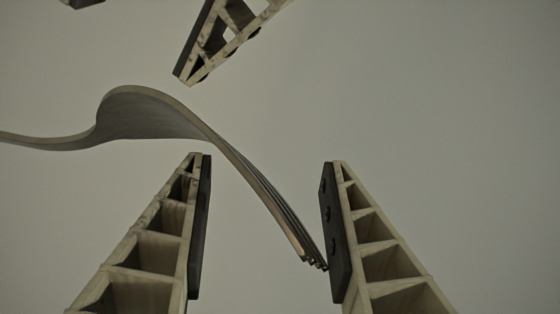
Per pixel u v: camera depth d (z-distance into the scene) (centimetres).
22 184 35.4
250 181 9.2
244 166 9.3
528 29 37.2
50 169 35.5
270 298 37.4
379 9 36.2
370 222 10.3
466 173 37.8
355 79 36.5
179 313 7.8
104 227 36.1
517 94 37.5
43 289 36.1
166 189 9.9
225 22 9.3
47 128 35.2
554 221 38.6
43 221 35.7
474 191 37.9
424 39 36.7
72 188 35.7
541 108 37.8
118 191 35.9
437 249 38.1
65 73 35.0
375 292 8.5
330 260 9.9
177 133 12.8
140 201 36.1
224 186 36.5
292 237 8.8
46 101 35.1
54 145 12.5
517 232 38.4
